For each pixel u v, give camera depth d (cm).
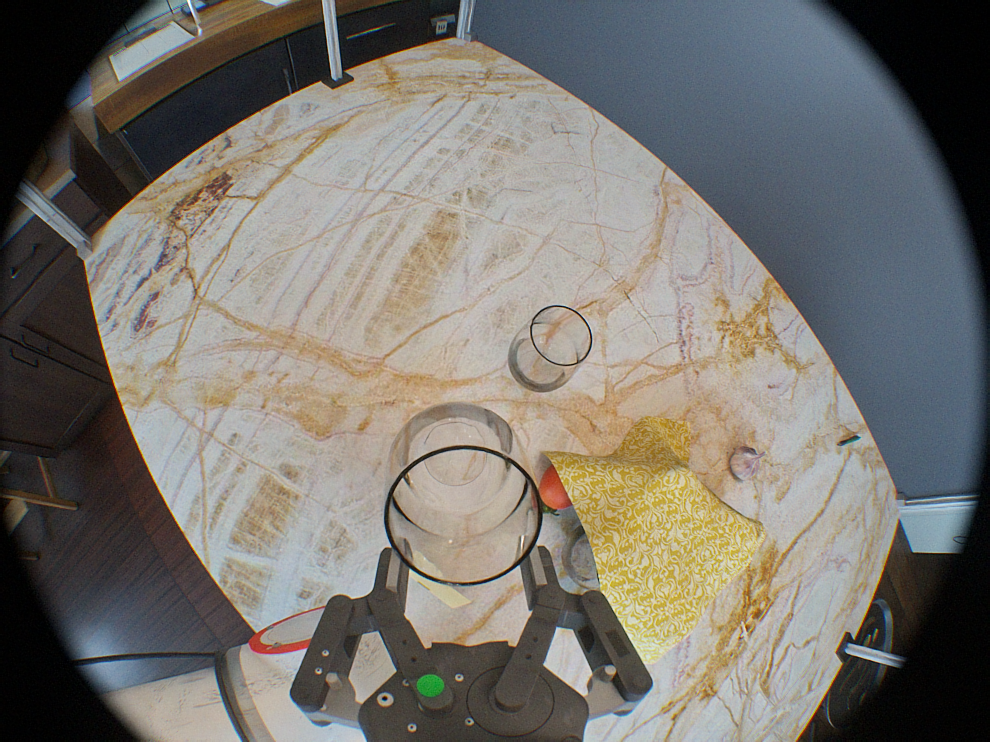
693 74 49.4
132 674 75.9
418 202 57.0
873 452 59.8
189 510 38.5
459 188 59.0
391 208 56.0
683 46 46.0
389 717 9.0
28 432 69.1
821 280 56.3
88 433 102.2
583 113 71.9
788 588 47.2
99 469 99.7
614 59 58.8
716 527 36.8
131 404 40.5
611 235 61.0
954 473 40.8
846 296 52.7
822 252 52.6
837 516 53.0
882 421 56.6
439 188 58.5
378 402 47.2
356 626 13.7
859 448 59.1
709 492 38.4
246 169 55.0
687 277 61.3
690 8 38.7
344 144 59.2
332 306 49.9
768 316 63.0
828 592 47.9
